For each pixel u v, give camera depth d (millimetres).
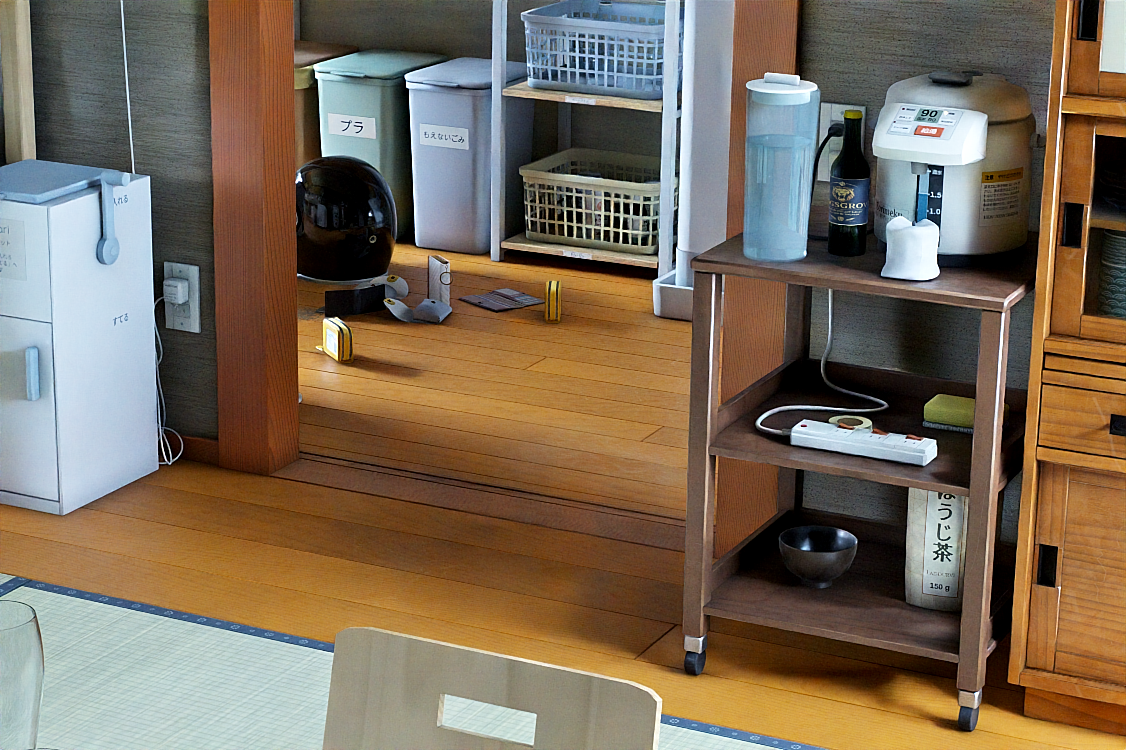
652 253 5952
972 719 3557
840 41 3899
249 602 3986
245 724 3556
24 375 4308
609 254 5950
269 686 3681
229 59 4376
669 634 3889
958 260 3525
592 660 3788
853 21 3882
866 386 3901
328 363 5242
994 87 3510
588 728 2572
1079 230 3416
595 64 5872
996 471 3460
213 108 4416
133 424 4497
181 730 3534
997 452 3451
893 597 3741
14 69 4526
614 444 4765
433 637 3863
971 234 3509
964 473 3531
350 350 5236
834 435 3599
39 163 4447
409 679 2657
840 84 3916
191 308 4553
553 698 2587
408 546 4234
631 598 4027
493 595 4030
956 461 3580
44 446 4328
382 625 3905
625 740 2555
